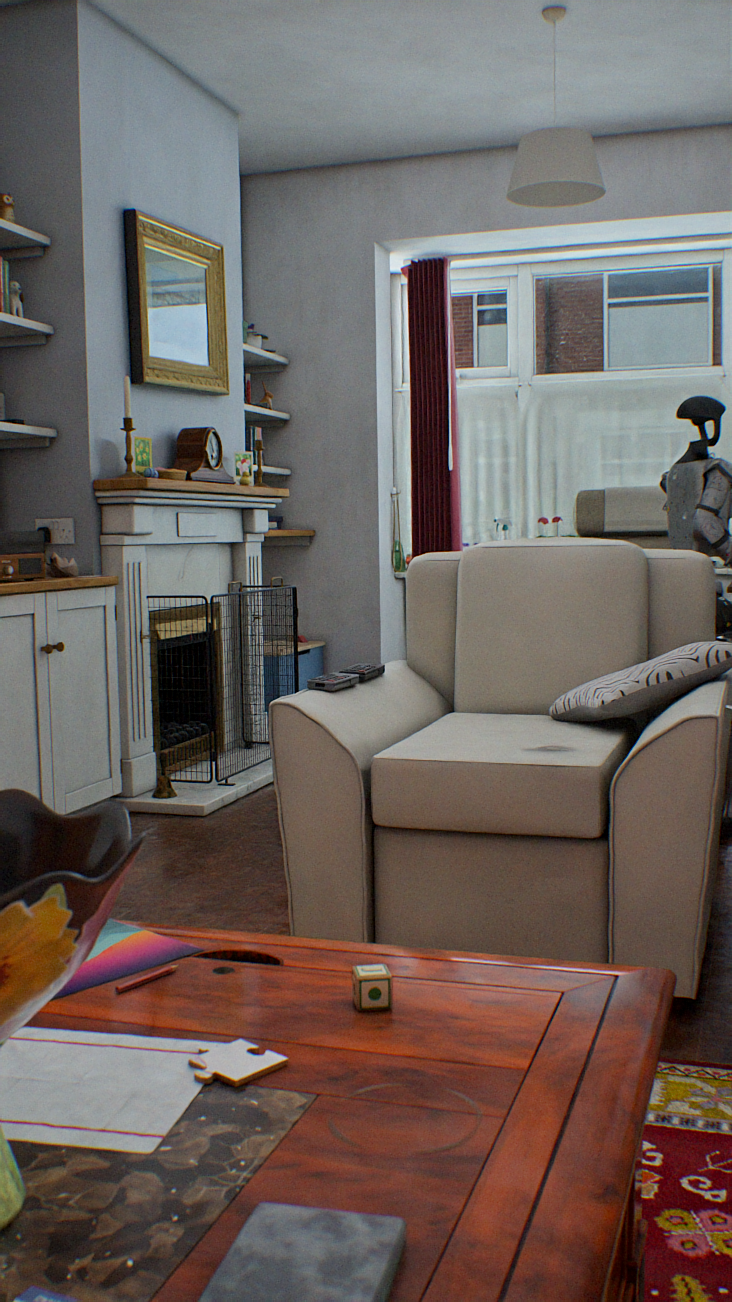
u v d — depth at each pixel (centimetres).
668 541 552.5
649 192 557.0
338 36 442.8
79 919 75.9
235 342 526.5
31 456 422.7
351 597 619.1
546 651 299.3
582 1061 106.2
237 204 525.9
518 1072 104.3
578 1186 85.6
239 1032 113.8
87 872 89.5
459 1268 76.1
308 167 603.1
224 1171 88.6
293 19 427.1
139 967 131.4
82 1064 106.9
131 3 410.9
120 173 431.5
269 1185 86.5
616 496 558.2
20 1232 80.7
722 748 240.5
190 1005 120.6
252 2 412.5
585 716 277.4
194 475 456.7
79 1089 101.8
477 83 492.1
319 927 253.1
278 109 519.1
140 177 445.2
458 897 246.8
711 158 547.4
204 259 489.5
